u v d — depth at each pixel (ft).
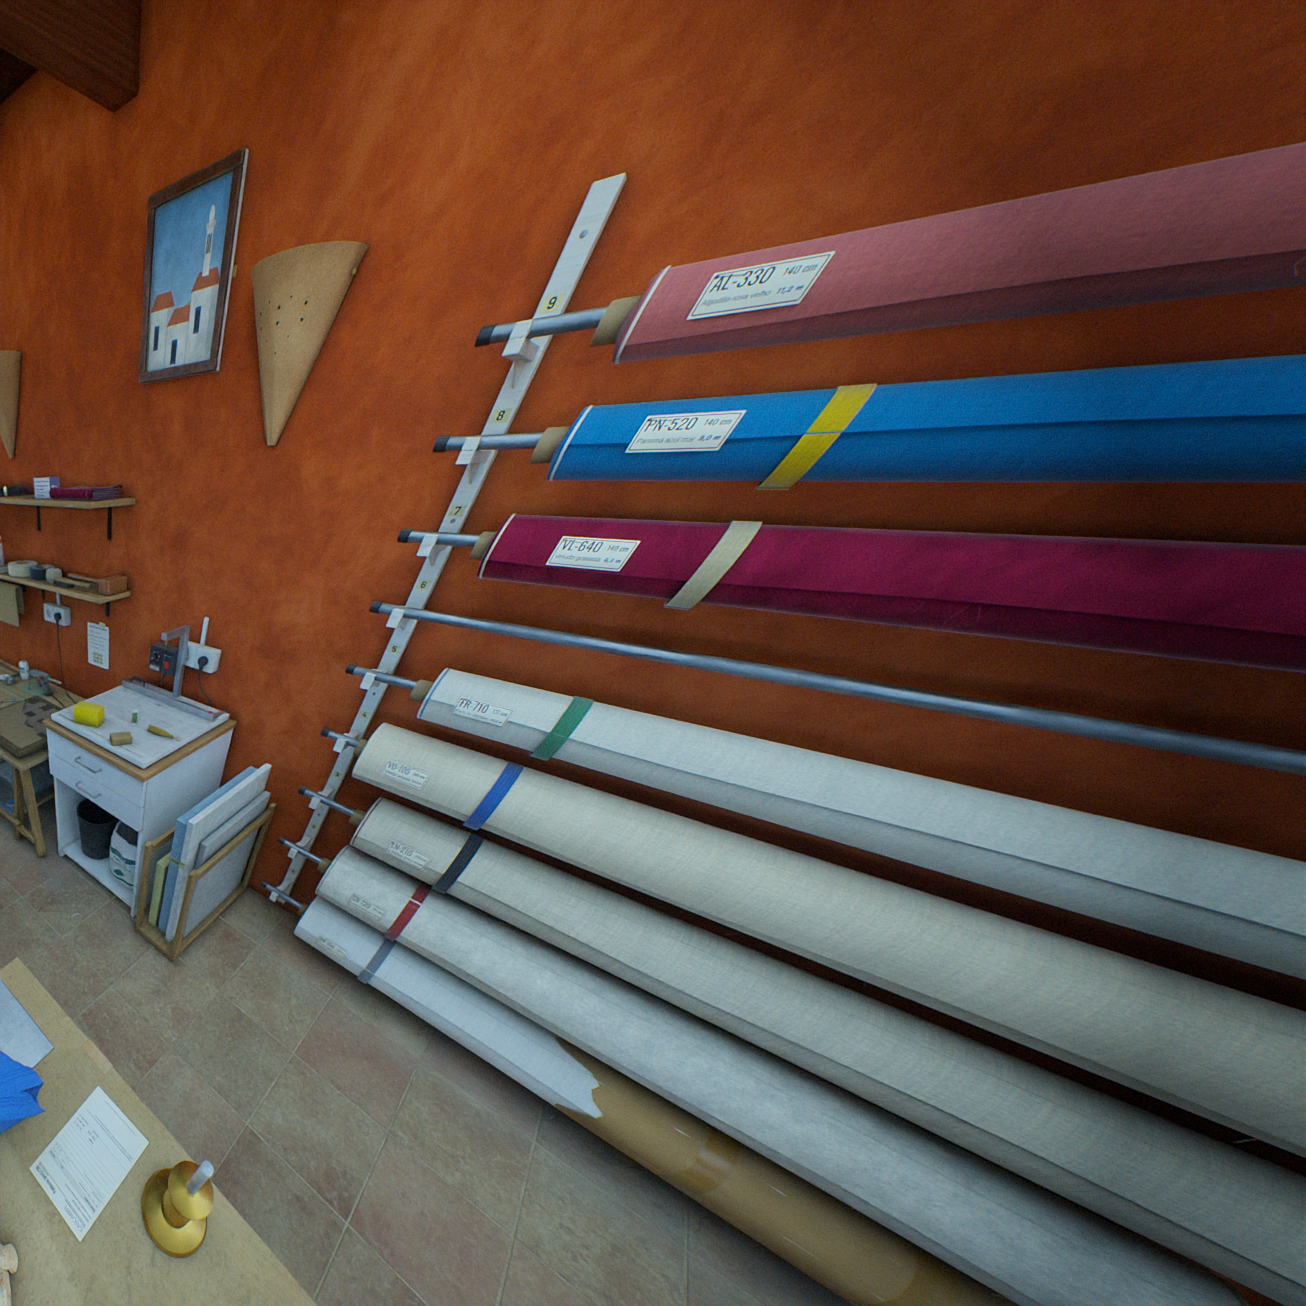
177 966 5.778
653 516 2.704
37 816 7.011
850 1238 2.994
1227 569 1.545
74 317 4.935
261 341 3.581
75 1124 2.147
